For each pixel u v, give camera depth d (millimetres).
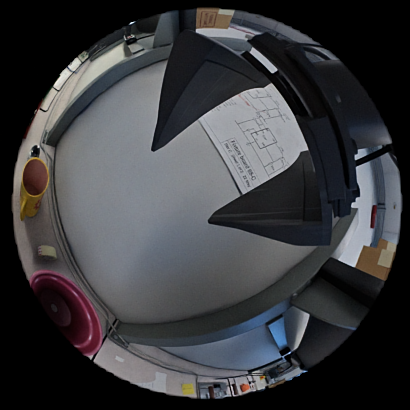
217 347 187
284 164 175
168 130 61
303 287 126
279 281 166
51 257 71
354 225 135
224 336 121
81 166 152
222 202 172
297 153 177
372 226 218
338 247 130
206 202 170
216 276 175
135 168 162
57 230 126
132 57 89
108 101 149
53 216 122
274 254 180
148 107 159
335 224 192
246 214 73
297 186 62
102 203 160
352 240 209
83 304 71
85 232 158
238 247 176
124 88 150
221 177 171
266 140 172
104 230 161
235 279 178
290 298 125
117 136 157
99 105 147
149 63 134
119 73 114
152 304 171
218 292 177
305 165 73
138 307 169
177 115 51
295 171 75
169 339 115
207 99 52
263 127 171
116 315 166
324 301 75
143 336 117
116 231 163
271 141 173
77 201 154
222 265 175
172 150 165
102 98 145
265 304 136
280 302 124
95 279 161
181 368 116
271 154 173
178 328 141
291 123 175
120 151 159
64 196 149
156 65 151
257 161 172
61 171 145
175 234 169
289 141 175
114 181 160
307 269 147
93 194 158
